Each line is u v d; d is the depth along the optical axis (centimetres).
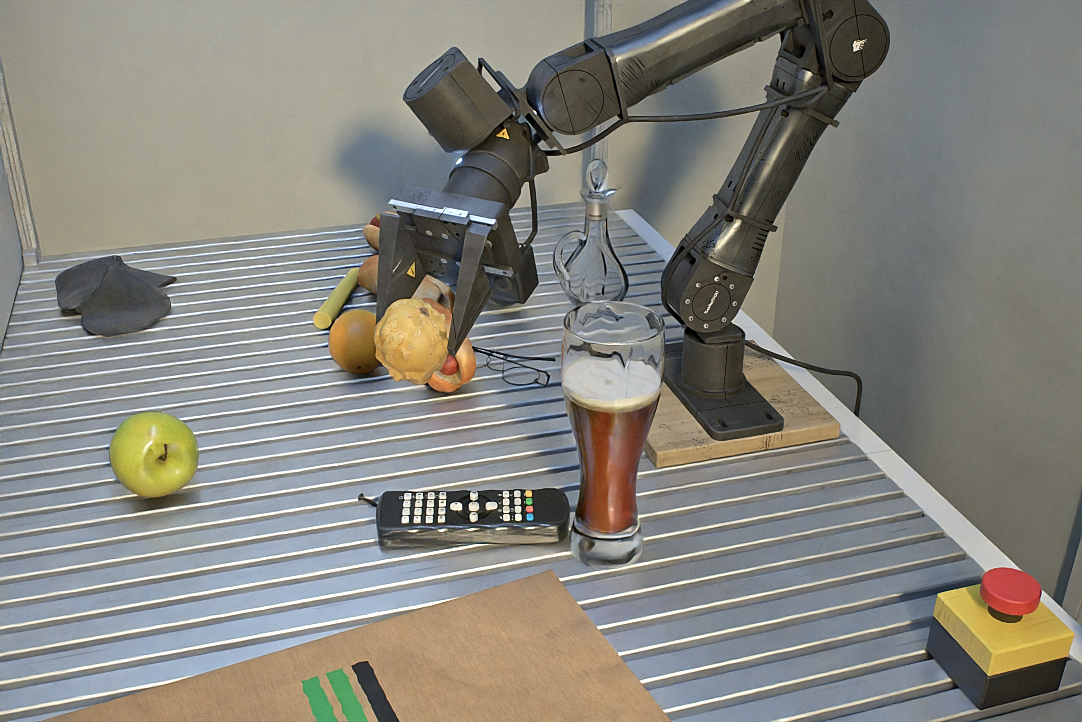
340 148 167.5
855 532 97.4
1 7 146.2
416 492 98.8
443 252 95.2
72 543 95.4
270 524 98.1
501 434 111.6
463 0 162.9
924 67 151.0
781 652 84.3
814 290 188.0
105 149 158.0
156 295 135.4
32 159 155.8
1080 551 130.7
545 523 94.9
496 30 166.2
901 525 98.4
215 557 93.9
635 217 166.8
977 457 150.8
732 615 87.8
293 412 115.2
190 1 152.6
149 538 97.1
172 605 89.5
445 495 98.0
